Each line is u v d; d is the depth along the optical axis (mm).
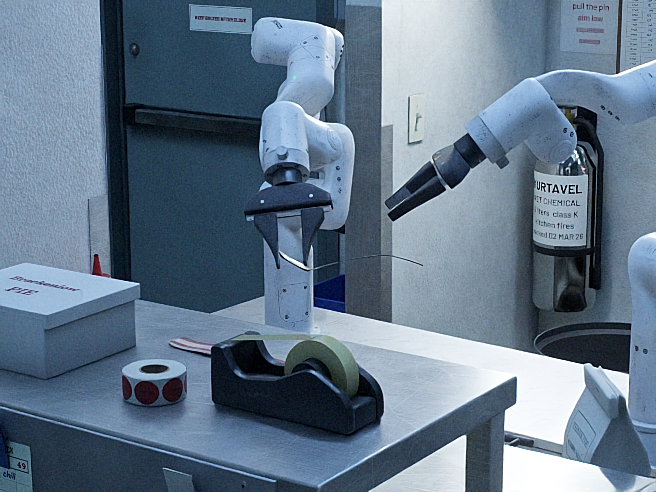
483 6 3957
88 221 2837
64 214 2782
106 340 1506
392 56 3627
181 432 1305
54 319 1433
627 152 4208
